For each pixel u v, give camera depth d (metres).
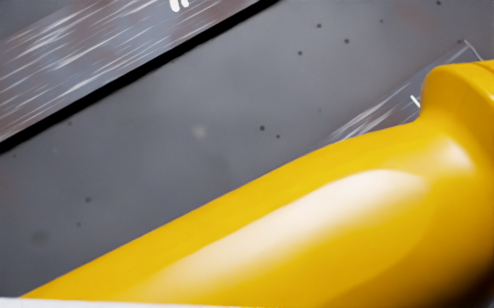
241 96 0.333
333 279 0.146
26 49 0.332
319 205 0.150
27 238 0.319
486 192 0.152
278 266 0.147
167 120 0.330
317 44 0.339
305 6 0.342
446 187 0.151
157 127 0.330
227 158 0.328
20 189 0.323
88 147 0.327
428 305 0.149
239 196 0.155
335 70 0.337
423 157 0.153
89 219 0.321
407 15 0.343
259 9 0.341
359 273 0.146
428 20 0.342
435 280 0.149
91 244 0.319
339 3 0.343
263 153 0.329
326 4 0.343
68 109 0.330
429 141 0.156
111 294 0.146
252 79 0.335
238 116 0.332
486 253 0.152
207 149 0.328
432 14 0.343
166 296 0.146
